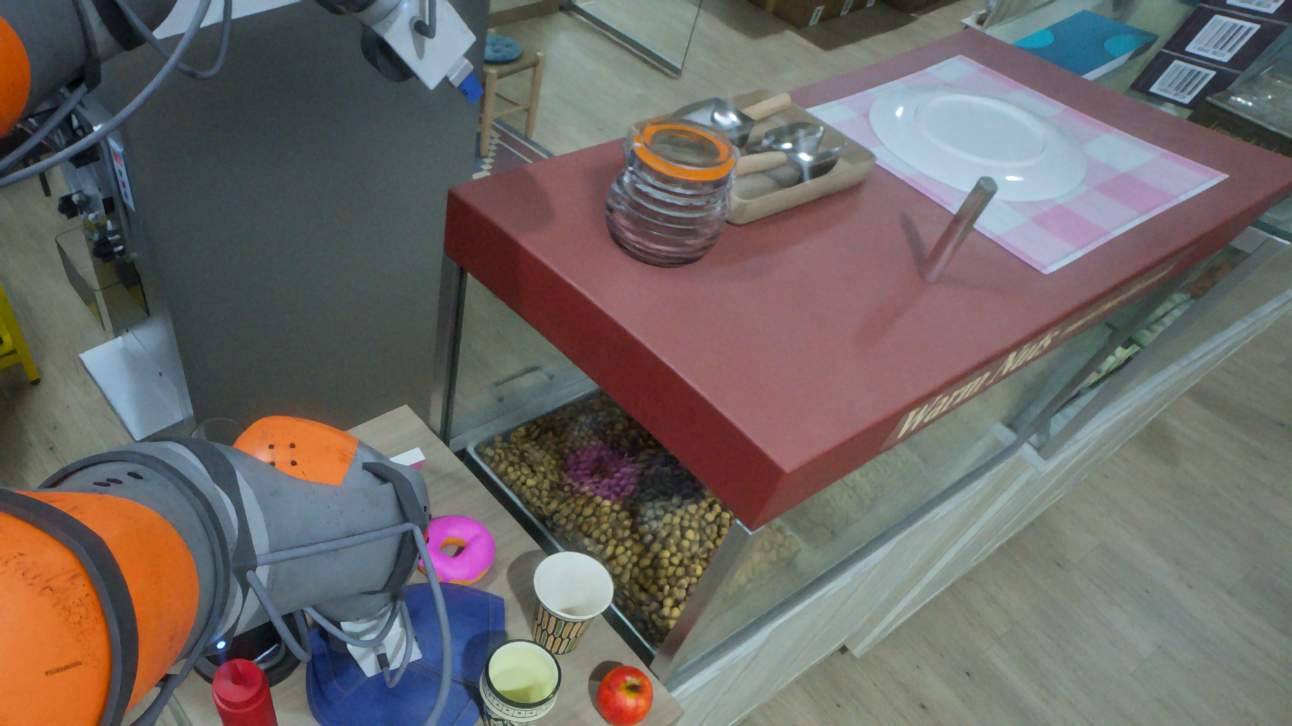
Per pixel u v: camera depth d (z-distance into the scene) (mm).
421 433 1137
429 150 1336
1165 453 2452
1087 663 2068
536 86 2918
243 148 1148
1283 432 2510
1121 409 1357
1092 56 1095
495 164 3018
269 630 867
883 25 3822
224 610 460
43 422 2347
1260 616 2159
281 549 507
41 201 2889
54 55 514
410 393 1875
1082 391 1346
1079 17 1149
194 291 1319
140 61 954
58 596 289
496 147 3081
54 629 287
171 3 544
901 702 1995
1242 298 1507
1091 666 2064
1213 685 2048
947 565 1567
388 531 559
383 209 1394
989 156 874
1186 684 2047
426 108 1259
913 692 2009
